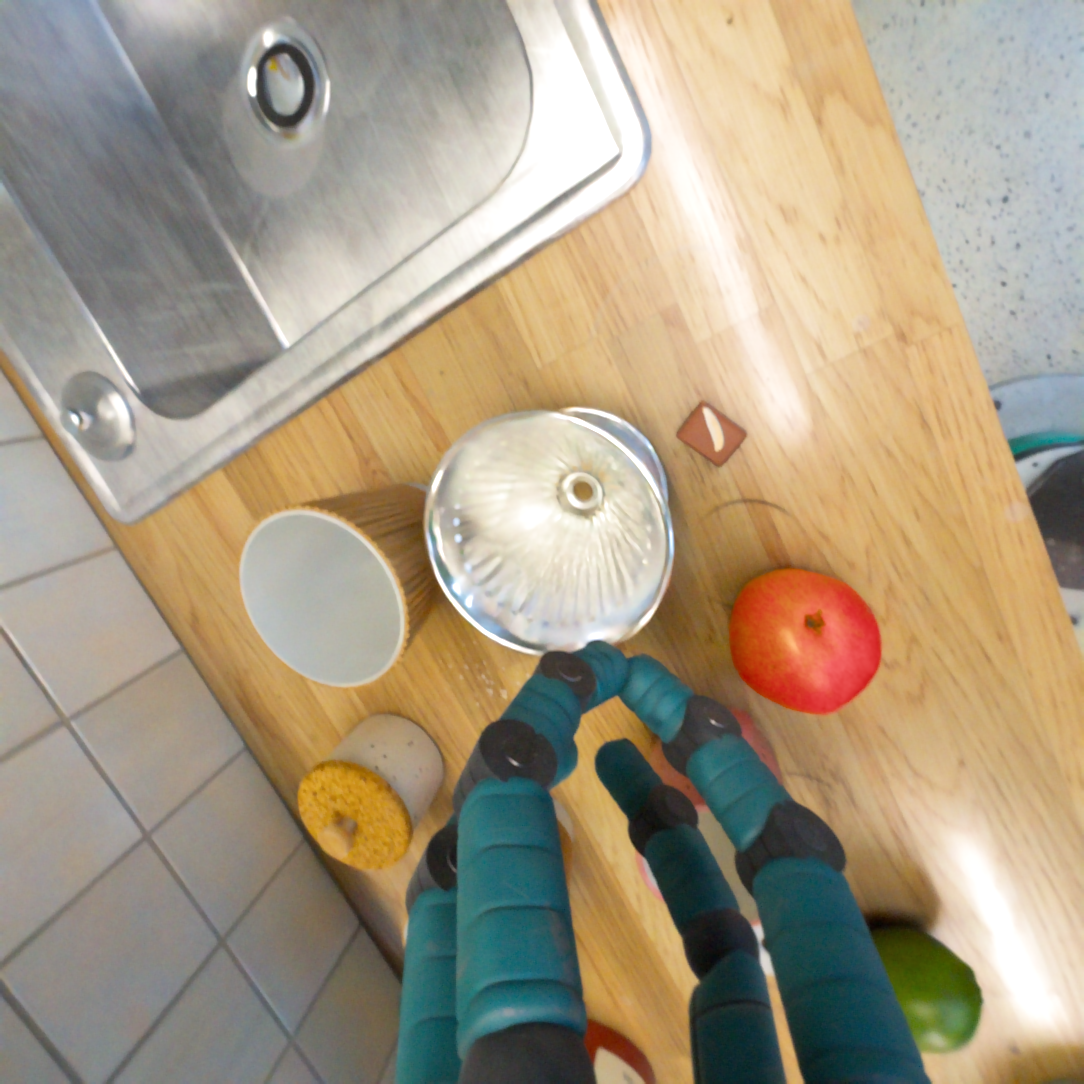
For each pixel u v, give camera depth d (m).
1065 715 0.309
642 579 0.266
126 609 0.475
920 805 0.350
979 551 0.297
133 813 0.428
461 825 0.112
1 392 0.454
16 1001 0.342
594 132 0.286
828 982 0.102
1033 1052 0.381
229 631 0.482
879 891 0.377
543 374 0.335
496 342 0.337
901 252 0.267
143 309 0.458
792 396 0.299
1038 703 0.311
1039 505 0.920
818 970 0.104
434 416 0.364
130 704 0.451
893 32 0.909
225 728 0.509
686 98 0.272
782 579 0.286
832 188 0.267
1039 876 0.342
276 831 0.514
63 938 0.369
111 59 0.518
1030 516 0.285
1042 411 0.969
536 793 0.110
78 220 0.438
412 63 0.457
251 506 0.432
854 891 0.383
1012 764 0.326
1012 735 0.321
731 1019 0.126
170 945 0.416
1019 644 0.305
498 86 0.444
